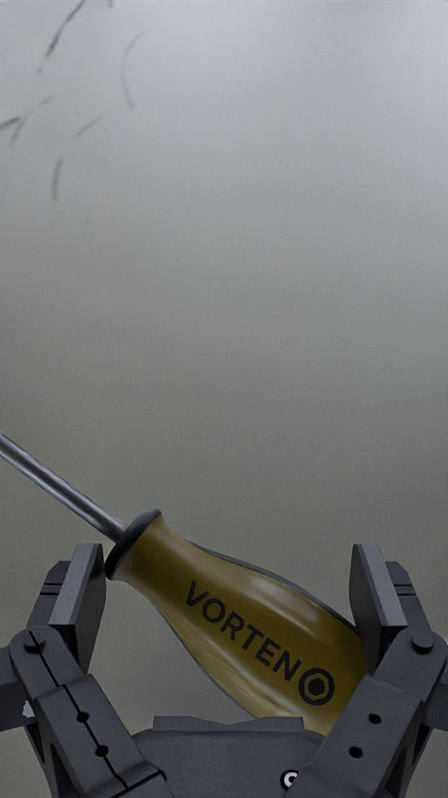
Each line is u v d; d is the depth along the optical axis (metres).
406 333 0.384
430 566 0.325
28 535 0.336
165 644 0.311
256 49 0.498
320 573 0.325
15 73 0.493
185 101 0.474
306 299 0.396
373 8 0.518
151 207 0.431
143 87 0.482
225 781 0.116
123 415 0.365
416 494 0.341
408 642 0.147
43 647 0.146
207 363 0.378
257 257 0.411
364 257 0.409
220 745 0.123
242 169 0.444
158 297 0.399
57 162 0.451
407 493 0.341
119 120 0.467
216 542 0.333
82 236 0.421
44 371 0.378
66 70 0.493
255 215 0.426
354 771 0.111
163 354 0.381
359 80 0.481
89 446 0.357
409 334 0.384
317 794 0.105
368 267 0.405
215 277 0.405
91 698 0.126
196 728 0.128
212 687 0.303
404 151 0.448
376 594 0.164
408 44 0.498
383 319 0.389
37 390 0.373
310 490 0.343
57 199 0.436
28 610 0.320
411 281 0.400
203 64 0.492
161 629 0.315
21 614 0.319
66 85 0.485
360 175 0.439
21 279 0.407
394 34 0.503
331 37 0.503
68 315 0.395
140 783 0.106
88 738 0.118
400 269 0.404
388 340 0.382
